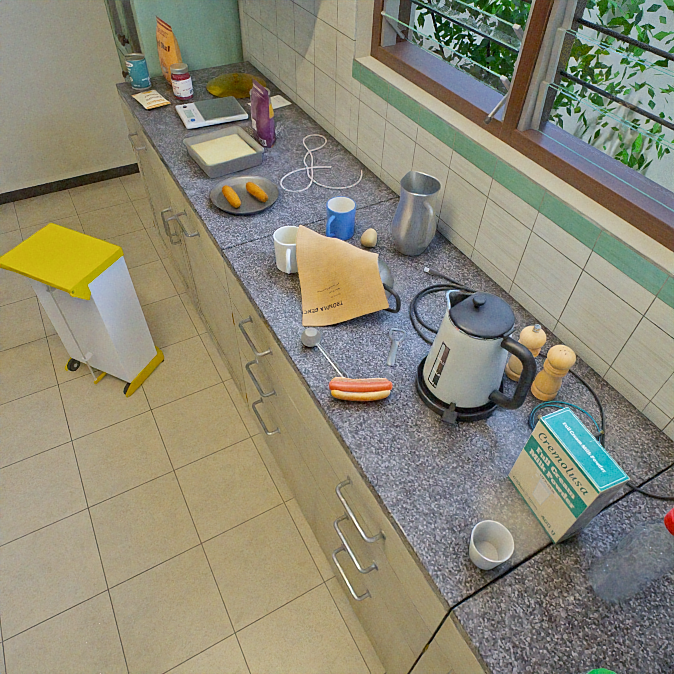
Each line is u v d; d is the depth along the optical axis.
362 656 1.507
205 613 1.573
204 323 2.208
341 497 1.026
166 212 2.117
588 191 1.059
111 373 2.086
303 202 1.543
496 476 0.957
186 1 2.071
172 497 1.819
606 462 0.762
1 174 2.882
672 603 0.816
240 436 1.990
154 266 2.648
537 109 1.131
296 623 1.560
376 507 0.963
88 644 1.511
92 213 2.945
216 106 1.906
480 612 0.801
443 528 0.889
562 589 0.827
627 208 0.997
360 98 1.581
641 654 0.768
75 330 1.956
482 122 1.252
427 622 0.931
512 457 0.984
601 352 1.098
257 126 1.721
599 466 0.757
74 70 2.724
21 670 1.464
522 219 1.166
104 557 1.676
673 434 1.011
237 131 1.757
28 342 2.284
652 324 0.968
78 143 2.969
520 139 1.168
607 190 1.021
